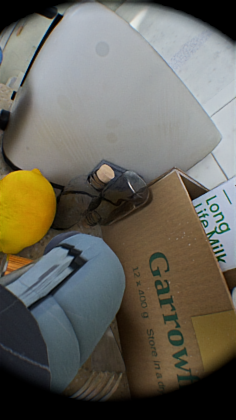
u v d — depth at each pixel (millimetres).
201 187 224
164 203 184
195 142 210
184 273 152
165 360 143
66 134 167
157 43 598
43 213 145
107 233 244
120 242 221
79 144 178
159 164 232
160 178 198
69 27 114
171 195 180
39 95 144
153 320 163
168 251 169
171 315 151
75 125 160
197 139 207
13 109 184
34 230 142
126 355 176
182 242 160
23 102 157
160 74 135
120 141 184
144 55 122
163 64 130
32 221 139
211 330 122
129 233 213
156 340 155
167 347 145
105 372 138
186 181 204
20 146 179
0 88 264
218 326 119
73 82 132
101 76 129
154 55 124
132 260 201
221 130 345
